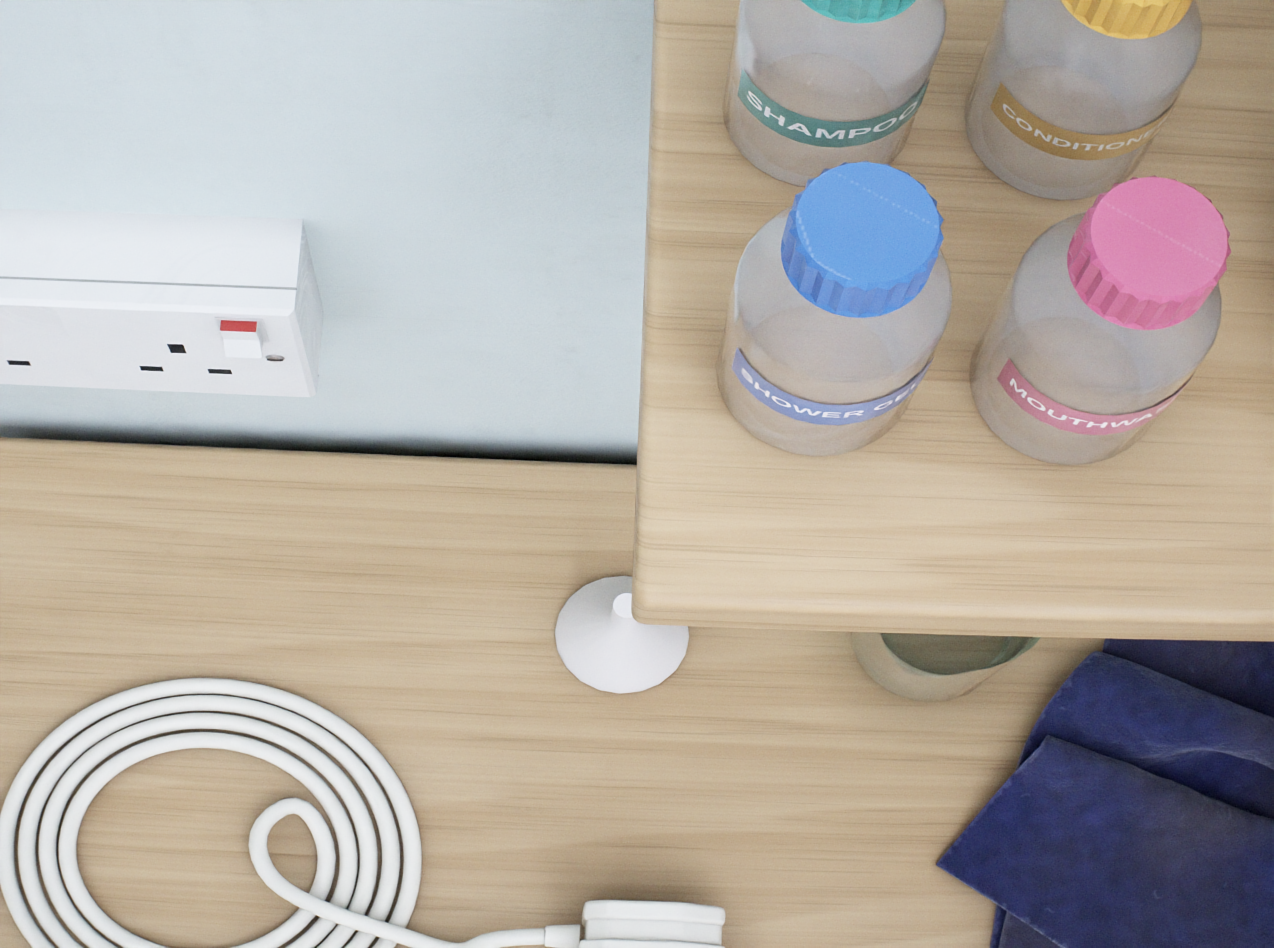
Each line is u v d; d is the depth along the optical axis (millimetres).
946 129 542
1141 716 913
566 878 913
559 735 933
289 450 974
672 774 928
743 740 933
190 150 718
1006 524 509
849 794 926
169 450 972
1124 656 943
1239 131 544
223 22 637
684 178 537
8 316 767
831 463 514
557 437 978
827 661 945
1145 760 924
